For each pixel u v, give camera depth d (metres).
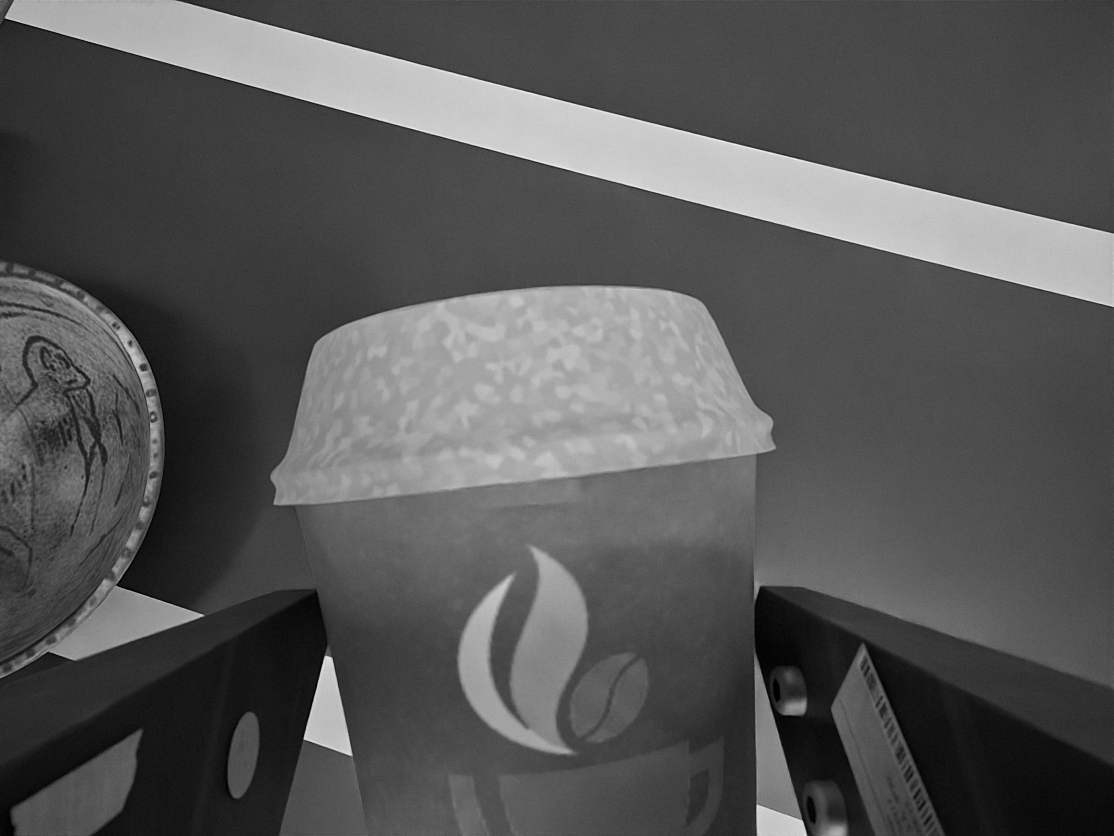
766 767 0.319
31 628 0.303
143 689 0.061
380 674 0.091
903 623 0.085
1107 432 0.339
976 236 0.359
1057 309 0.351
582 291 0.089
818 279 0.359
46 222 0.382
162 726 0.064
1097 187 0.361
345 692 0.099
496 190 0.375
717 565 0.093
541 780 0.085
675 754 0.089
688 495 0.088
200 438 0.357
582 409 0.082
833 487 0.340
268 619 0.089
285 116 0.388
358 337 0.092
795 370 0.351
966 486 0.338
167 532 0.349
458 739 0.086
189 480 0.354
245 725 0.081
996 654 0.071
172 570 0.346
